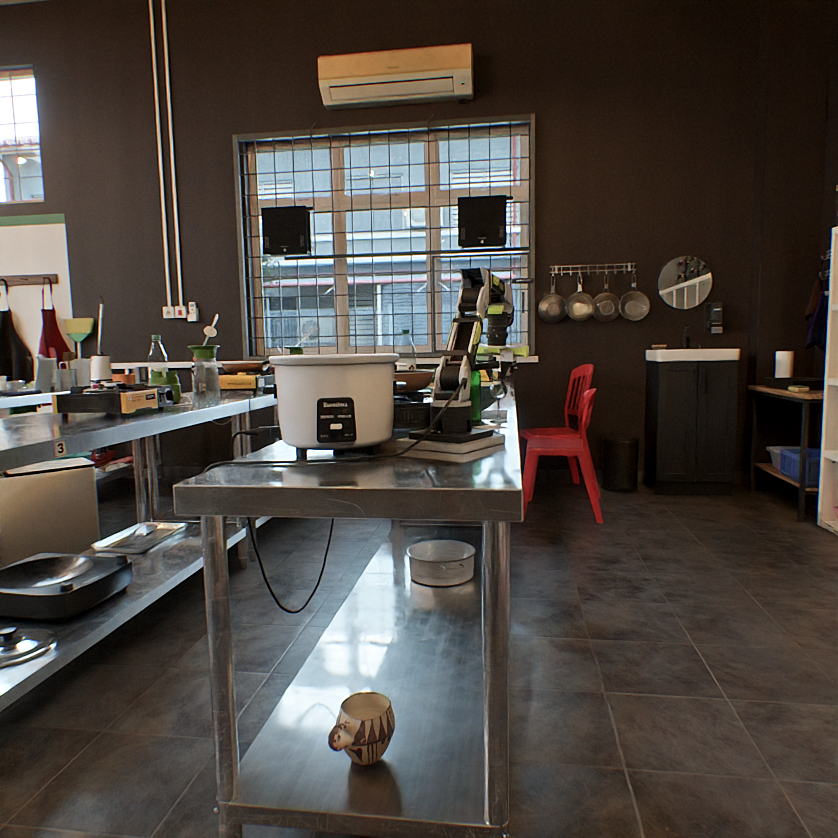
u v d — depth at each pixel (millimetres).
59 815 1414
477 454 1324
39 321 5198
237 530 2929
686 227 4426
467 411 1419
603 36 4364
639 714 1757
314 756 1290
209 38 4746
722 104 4307
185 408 2548
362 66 4398
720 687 1887
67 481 3174
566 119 4457
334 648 1754
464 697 1496
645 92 4367
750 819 1363
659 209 4437
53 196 5060
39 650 1756
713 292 4448
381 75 4398
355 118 4661
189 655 2150
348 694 1519
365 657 1699
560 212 4532
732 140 4323
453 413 1403
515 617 2401
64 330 5175
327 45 4631
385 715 1239
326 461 1259
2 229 5153
